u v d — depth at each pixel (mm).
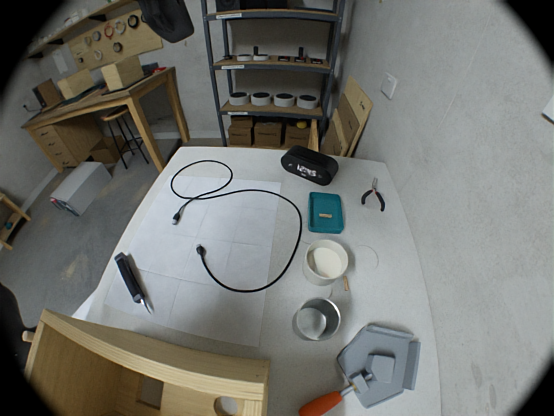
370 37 673
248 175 537
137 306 301
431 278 340
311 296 342
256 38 1232
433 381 229
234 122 1603
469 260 247
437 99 330
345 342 289
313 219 448
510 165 174
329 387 242
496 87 175
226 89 1616
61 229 1209
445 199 325
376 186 524
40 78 1095
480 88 208
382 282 359
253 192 496
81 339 113
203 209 456
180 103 1726
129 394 191
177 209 453
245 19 1102
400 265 382
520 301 138
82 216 1319
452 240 296
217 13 829
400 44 444
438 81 315
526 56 106
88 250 1125
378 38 593
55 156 1519
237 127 1645
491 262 201
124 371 213
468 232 258
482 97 208
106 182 1579
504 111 171
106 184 1583
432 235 358
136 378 211
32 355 83
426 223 384
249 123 1616
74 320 144
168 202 466
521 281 144
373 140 721
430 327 294
